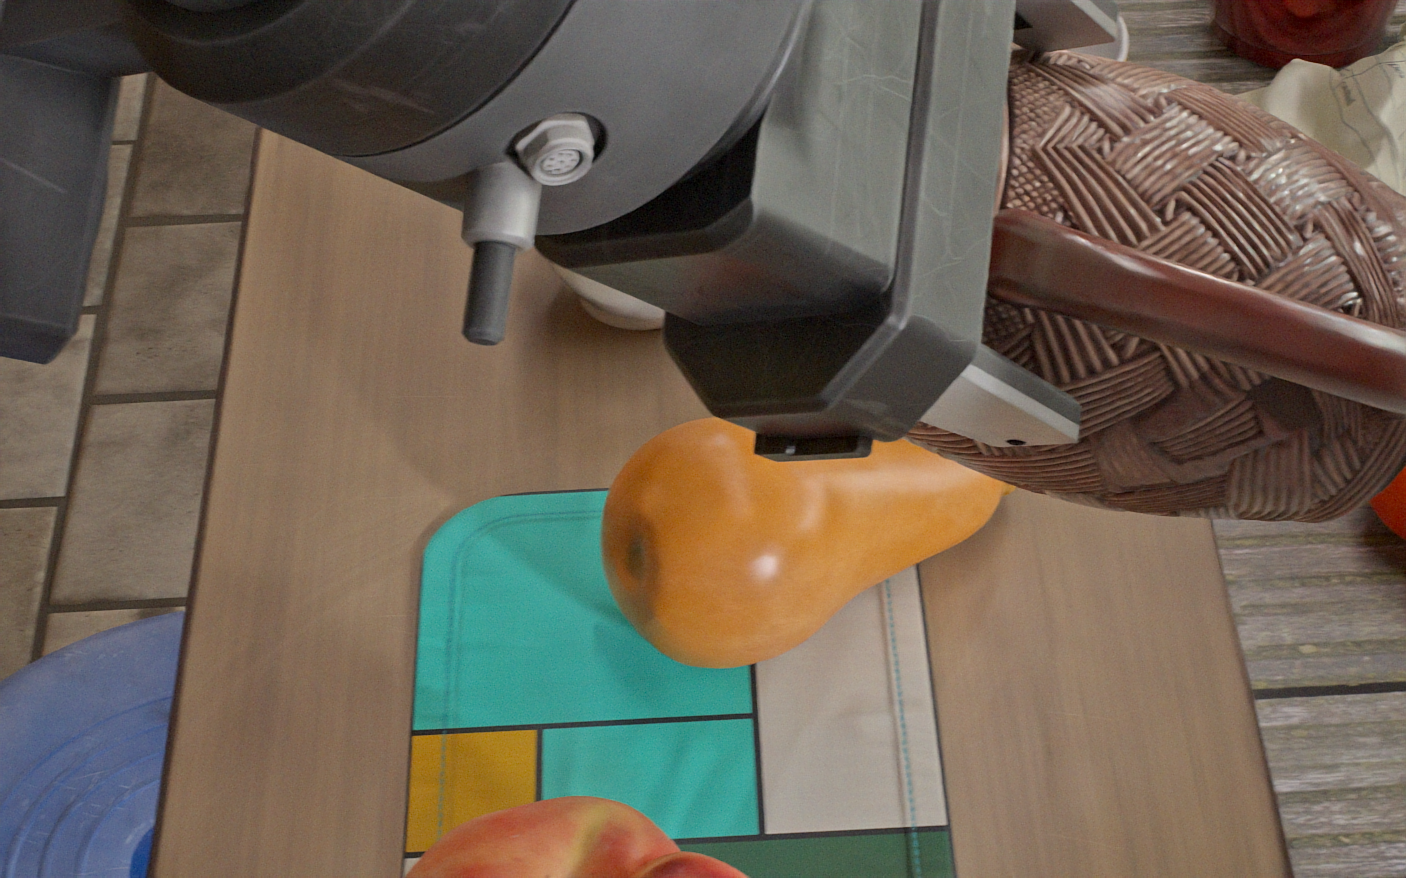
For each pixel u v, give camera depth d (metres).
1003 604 0.760
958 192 0.484
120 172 2.172
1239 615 0.751
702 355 0.496
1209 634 0.748
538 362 0.842
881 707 0.732
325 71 0.390
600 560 0.777
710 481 0.704
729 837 0.702
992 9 0.494
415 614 0.767
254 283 0.876
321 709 0.743
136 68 0.491
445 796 0.717
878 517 0.727
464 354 0.847
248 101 0.400
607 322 0.852
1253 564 0.765
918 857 0.695
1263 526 0.775
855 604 0.760
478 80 0.399
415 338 0.853
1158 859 0.693
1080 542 0.776
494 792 0.717
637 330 0.851
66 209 0.490
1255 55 0.930
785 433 0.498
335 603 0.772
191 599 0.777
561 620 0.760
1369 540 0.769
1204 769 0.714
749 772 0.718
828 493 0.714
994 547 0.776
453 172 0.422
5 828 1.107
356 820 0.714
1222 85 0.927
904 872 0.692
